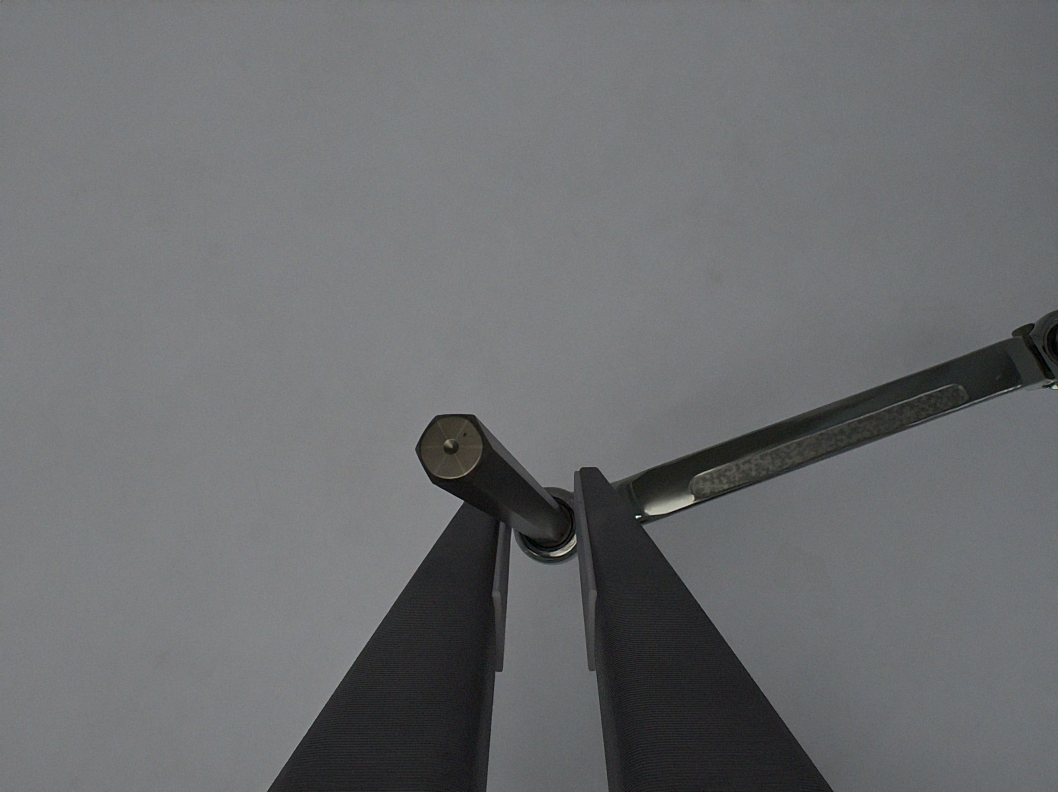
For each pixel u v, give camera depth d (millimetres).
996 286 303
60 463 298
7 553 292
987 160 313
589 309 305
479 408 298
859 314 302
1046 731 272
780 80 322
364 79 326
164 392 302
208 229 315
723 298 305
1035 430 292
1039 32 324
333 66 328
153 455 297
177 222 316
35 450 299
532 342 303
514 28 329
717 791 72
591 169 316
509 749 275
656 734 80
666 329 303
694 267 307
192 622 285
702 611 103
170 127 324
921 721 273
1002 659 277
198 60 330
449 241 312
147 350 306
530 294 307
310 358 304
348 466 295
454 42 329
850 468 291
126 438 299
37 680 282
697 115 320
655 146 318
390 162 319
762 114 319
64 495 295
